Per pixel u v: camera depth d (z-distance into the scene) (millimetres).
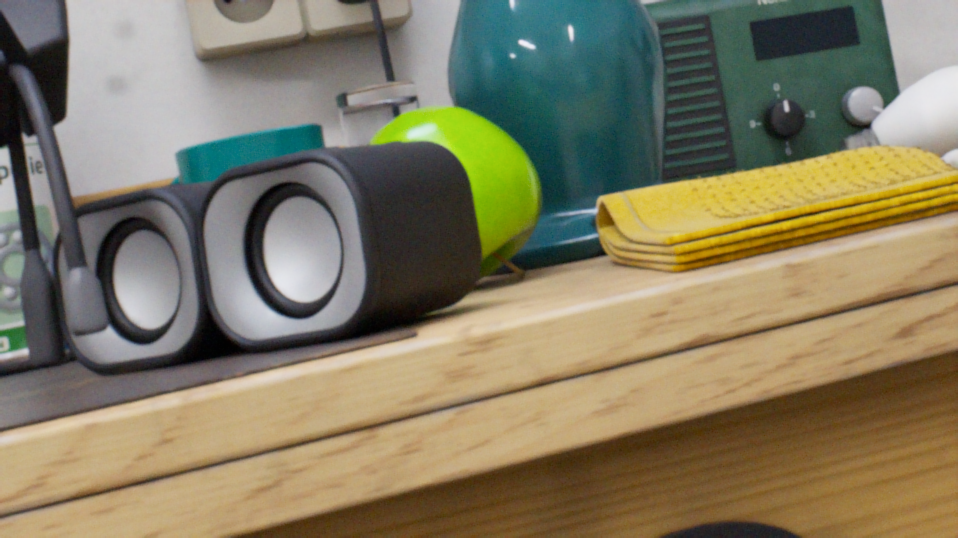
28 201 643
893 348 545
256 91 1103
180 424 478
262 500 482
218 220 578
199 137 1088
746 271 534
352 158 555
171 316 601
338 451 490
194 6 1057
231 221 577
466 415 502
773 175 690
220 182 575
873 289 545
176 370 567
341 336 545
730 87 1045
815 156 1048
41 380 667
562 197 786
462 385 503
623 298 521
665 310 524
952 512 582
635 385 518
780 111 1034
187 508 476
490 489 538
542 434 508
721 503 559
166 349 592
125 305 618
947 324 551
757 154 1042
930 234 553
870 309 545
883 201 578
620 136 789
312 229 573
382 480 493
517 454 505
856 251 545
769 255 558
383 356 498
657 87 810
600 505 548
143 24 1089
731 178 690
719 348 528
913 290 549
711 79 1042
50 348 637
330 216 560
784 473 567
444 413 501
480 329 508
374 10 1013
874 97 1045
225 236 578
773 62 1052
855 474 574
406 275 554
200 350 588
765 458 566
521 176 698
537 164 785
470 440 502
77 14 1078
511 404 507
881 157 691
